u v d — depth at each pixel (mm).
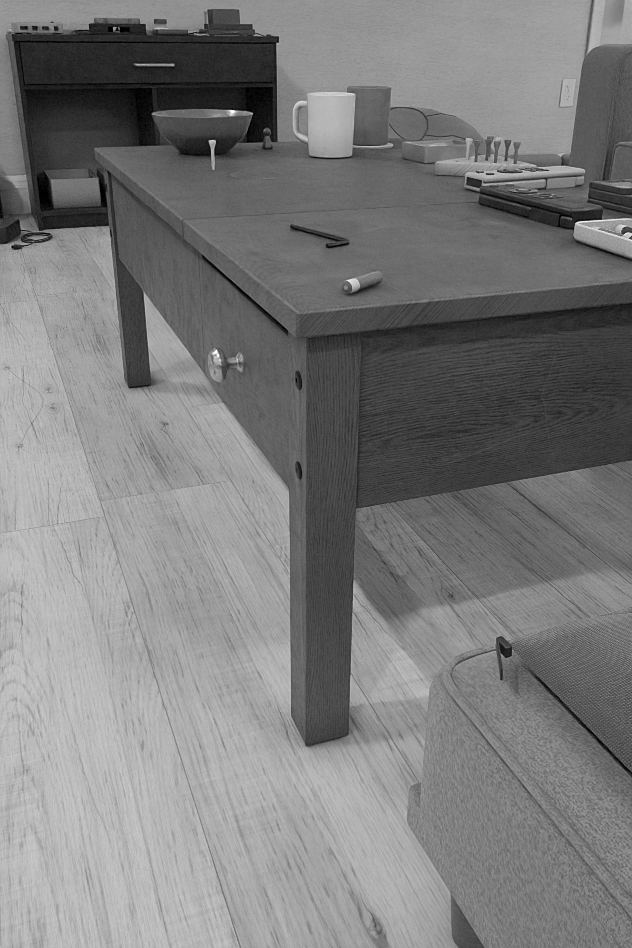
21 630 1012
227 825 764
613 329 765
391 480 751
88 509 1272
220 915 686
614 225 872
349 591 780
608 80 1898
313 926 678
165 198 1070
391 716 889
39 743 851
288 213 991
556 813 460
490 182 1115
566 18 3813
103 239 2957
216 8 3313
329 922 681
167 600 1068
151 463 1410
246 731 868
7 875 717
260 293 712
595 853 440
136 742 853
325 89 3584
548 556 1166
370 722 881
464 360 724
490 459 779
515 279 723
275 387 769
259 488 1335
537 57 3844
